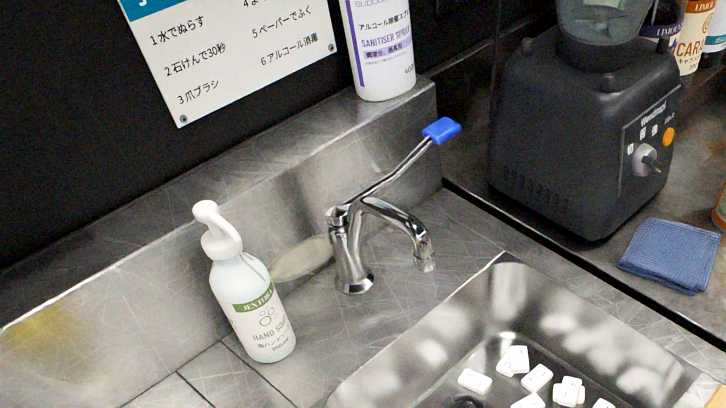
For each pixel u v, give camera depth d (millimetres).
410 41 656
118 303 553
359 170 692
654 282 736
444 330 747
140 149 558
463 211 803
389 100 683
